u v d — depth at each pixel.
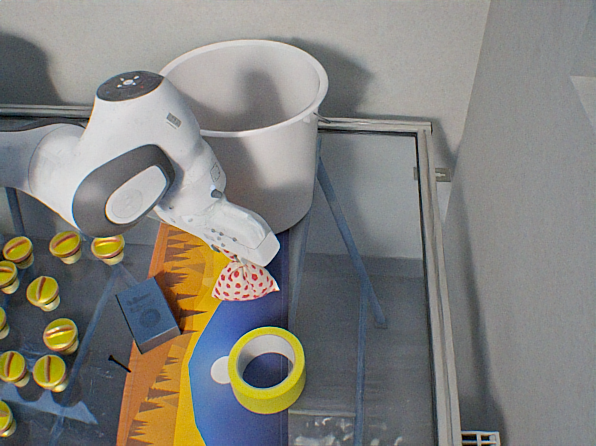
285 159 0.813
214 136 0.728
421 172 1.044
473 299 1.150
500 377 0.901
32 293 0.786
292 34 1.198
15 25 1.213
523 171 0.829
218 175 0.644
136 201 0.537
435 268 0.880
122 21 1.199
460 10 1.137
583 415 0.547
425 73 1.249
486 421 0.973
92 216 0.510
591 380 0.540
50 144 0.547
